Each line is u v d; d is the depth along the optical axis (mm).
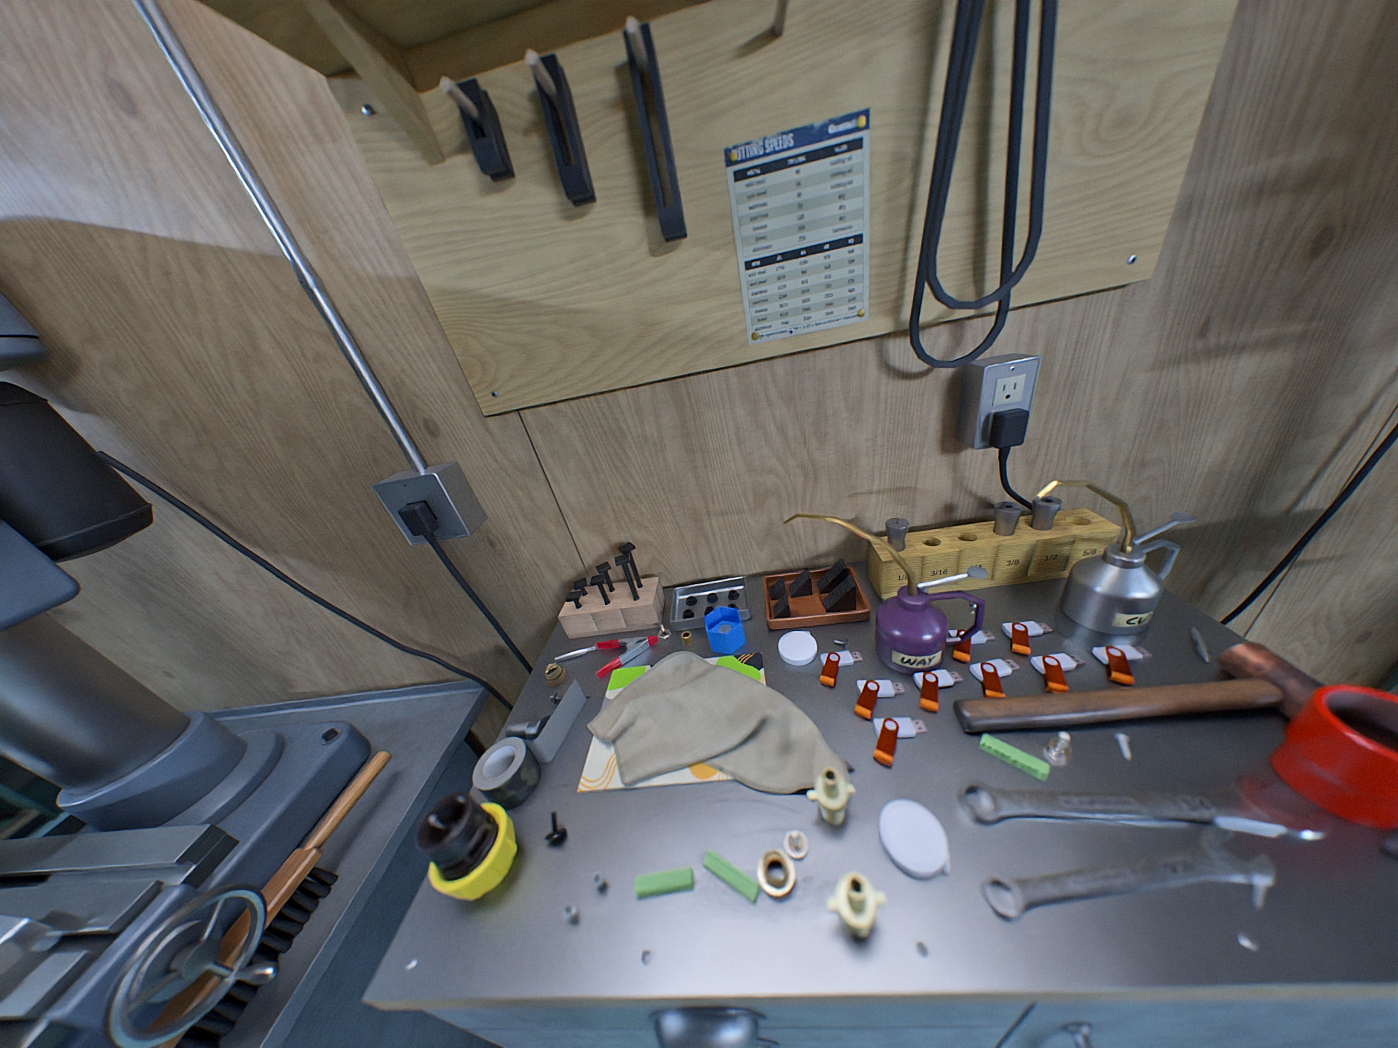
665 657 537
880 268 448
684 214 428
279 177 437
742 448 580
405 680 862
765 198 419
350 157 427
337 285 488
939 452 575
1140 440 559
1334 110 391
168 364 540
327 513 653
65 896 407
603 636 632
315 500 642
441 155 405
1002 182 408
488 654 814
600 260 451
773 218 427
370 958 620
